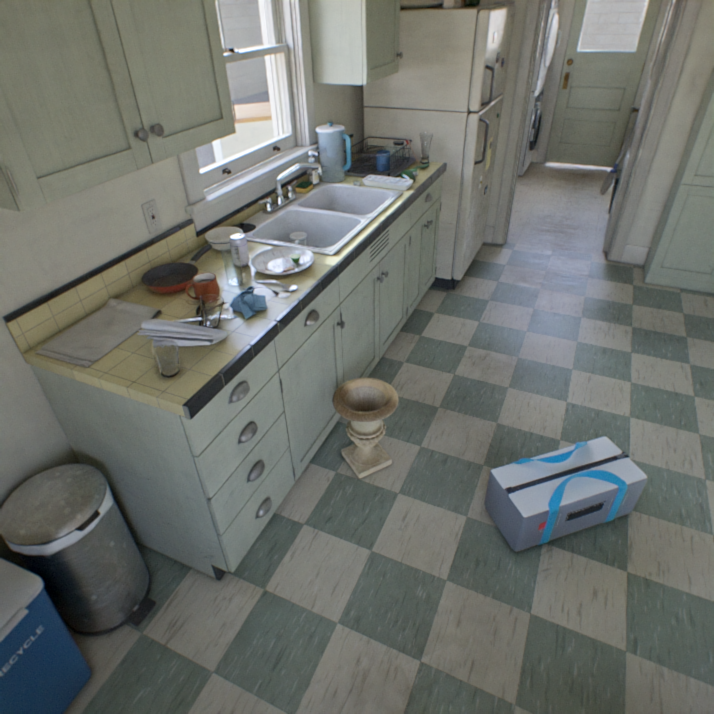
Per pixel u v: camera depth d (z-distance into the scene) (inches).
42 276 61.54
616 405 103.47
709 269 135.48
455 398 106.44
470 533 80.05
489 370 113.92
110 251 69.73
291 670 64.57
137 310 67.70
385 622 69.14
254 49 90.75
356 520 82.54
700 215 129.55
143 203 73.05
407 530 80.77
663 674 63.20
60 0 44.50
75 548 58.88
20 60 42.62
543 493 74.45
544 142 239.34
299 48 99.25
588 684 62.48
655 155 137.79
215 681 63.79
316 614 70.26
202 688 63.19
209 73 62.60
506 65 130.96
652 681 62.60
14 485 64.47
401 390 109.01
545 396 106.24
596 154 233.92
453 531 80.42
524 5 131.80
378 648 66.44
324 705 61.33
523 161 224.62
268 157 101.71
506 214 162.76
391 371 114.54
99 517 60.40
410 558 76.79
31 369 62.98
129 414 58.10
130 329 64.25
